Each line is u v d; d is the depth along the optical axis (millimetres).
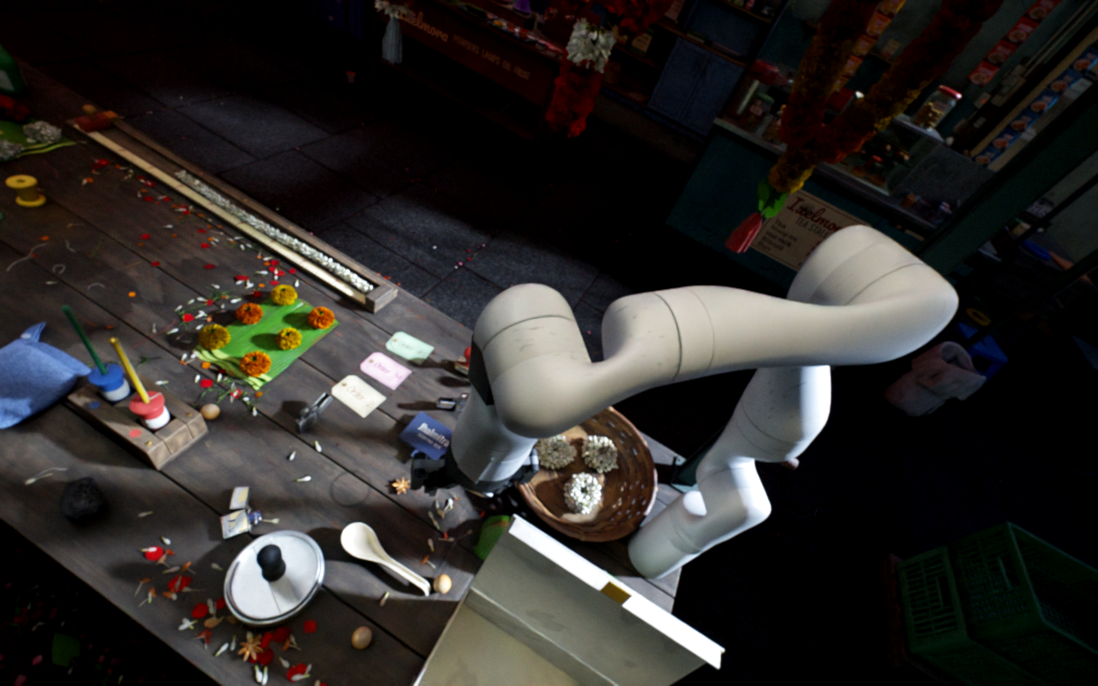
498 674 715
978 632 1459
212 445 815
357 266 1173
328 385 959
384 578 759
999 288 3095
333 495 820
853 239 398
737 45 4574
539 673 732
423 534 822
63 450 743
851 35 560
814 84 597
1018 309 2561
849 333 349
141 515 715
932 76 554
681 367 322
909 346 386
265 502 781
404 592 754
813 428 520
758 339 334
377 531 803
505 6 3015
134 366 866
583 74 704
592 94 746
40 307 886
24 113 1188
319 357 996
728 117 2720
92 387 760
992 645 1453
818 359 364
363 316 1107
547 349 286
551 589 635
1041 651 1385
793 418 514
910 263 373
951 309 368
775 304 340
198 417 781
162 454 751
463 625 744
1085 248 4327
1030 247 2956
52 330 864
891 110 584
